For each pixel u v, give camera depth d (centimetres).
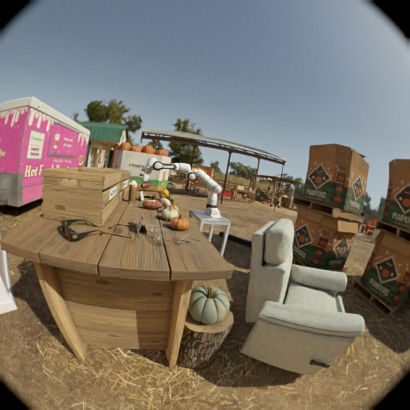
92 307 58.5
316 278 104.8
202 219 178.5
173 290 68.9
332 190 195.6
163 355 79.3
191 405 43.1
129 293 62.8
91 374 44.9
